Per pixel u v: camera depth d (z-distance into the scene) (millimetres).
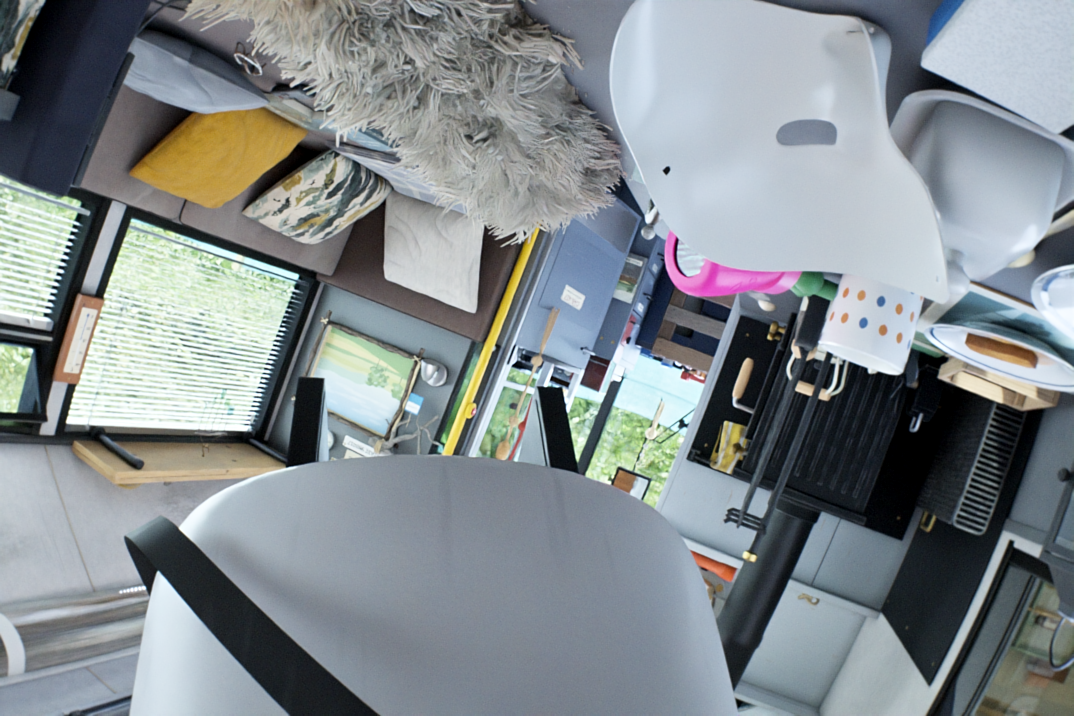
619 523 87
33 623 1530
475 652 68
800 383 1463
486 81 478
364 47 384
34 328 1933
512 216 658
